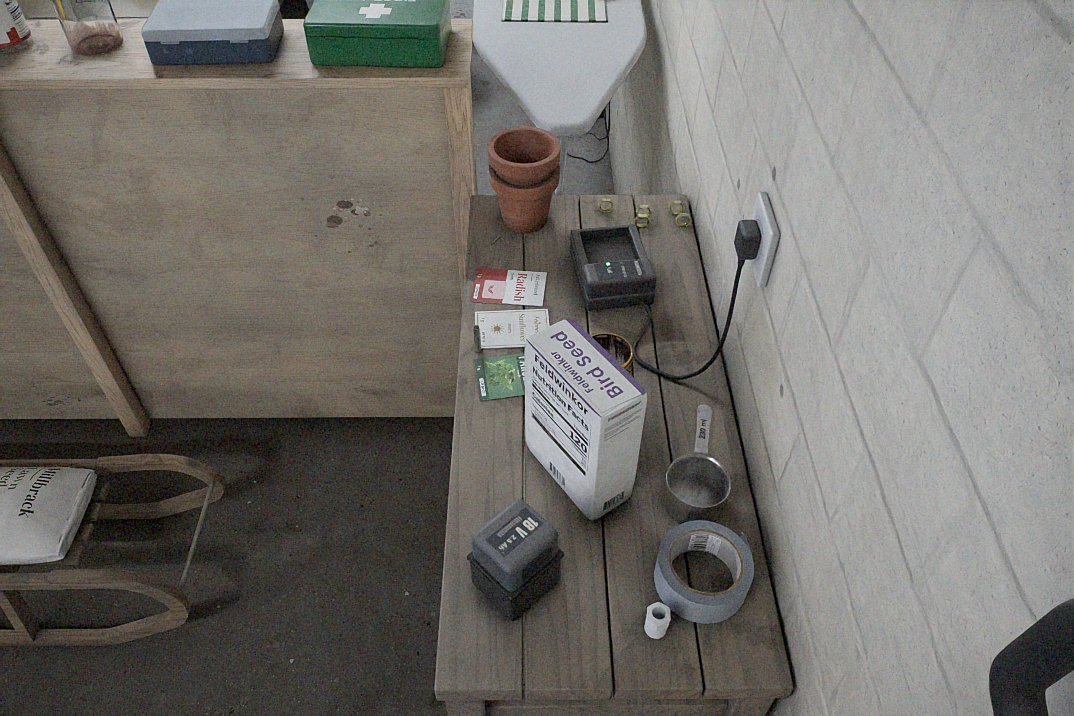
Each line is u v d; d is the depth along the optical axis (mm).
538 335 990
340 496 2030
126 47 1490
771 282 1013
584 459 988
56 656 1760
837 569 800
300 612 1826
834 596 808
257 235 1730
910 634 647
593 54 1719
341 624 1808
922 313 624
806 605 890
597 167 2964
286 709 1685
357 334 1946
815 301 858
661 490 1090
